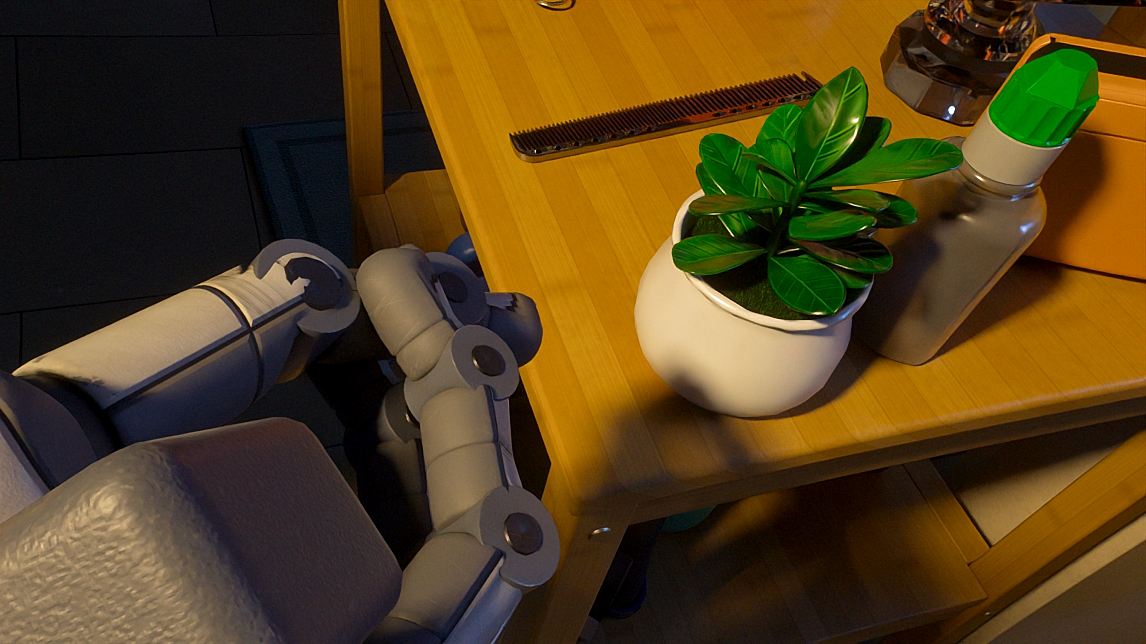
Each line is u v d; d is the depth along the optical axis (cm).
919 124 47.7
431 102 43.3
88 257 134.4
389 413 17.8
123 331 13.8
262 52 169.6
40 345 124.3
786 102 46.6
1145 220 38.9
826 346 31.3
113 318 128.5
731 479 33.7
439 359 16.6
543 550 15.3
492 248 37.8
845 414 35.1
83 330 126.6
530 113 43.7
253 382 14.9
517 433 69.9
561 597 39.7
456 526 15.2
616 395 33.9
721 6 52.2
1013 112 29.9
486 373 16.7
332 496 6.7
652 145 43.6
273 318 15.3
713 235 30.2
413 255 17.1
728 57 49.2
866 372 36.6
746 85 47.4
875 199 26.6
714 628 62.7
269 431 6.5
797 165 29.1
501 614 14.3
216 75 163.6
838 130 28.2
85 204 140.5
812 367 31.4
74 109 152.6
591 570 38.3
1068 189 38.3
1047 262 42.3
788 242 31.4
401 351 16.9
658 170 42.5
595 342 35.4
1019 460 70.6
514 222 38.9
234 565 5.0
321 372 18.1
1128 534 63.6
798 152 29.1
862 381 36.3
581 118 43.8
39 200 139.7
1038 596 71.6
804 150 28.9
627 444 32.7
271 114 159.7
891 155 28.1
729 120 45.4
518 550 14.9
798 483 39.7
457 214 83.9
